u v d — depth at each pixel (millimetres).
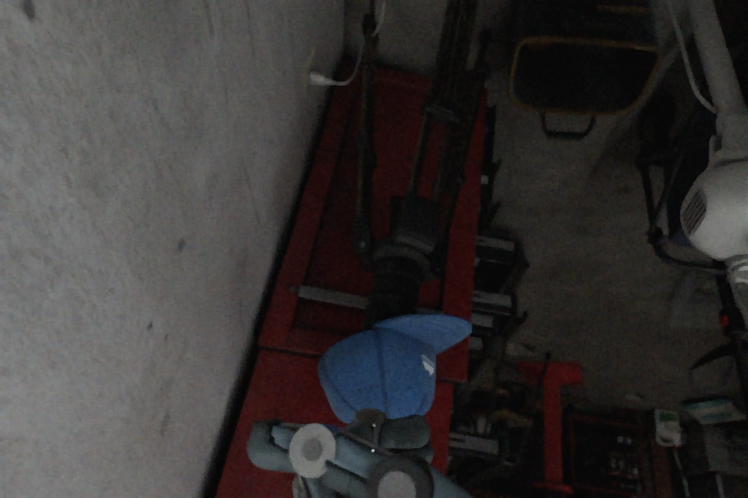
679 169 1399
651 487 4525
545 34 1254
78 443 488
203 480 941
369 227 912
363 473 173
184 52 563
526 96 1459
